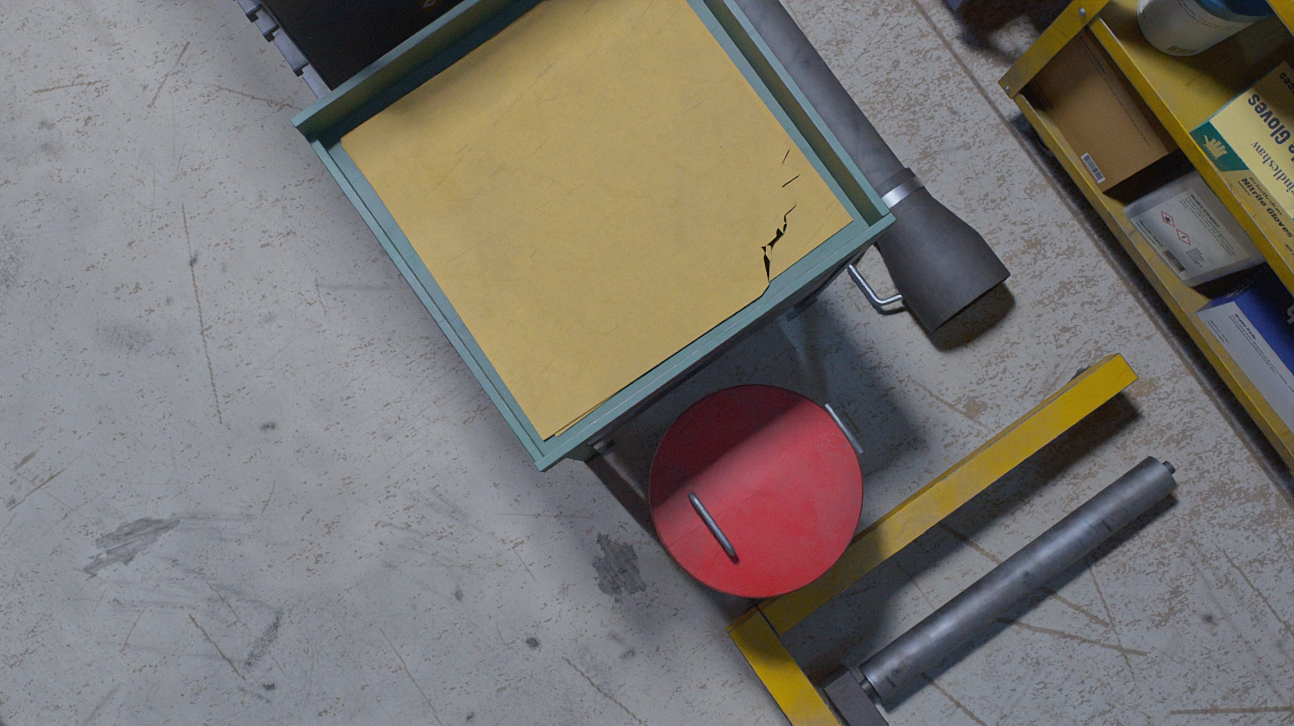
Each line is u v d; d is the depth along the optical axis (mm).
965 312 2263
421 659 2220
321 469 2244
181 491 2241
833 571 2074
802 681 2060
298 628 2224
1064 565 2154
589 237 1638
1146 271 2120
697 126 1649
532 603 2227
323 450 2246
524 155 1646
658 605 2227
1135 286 2266
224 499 2240
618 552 2233
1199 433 2248
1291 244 1754
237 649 2222
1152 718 2214
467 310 1633
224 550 2234
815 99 2190
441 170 1644
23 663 2220
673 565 2232
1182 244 2039
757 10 2201
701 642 2223
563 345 1629
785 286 1640
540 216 1640
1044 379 2255
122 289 2266
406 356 2258
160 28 2299
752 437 1814
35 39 2298
